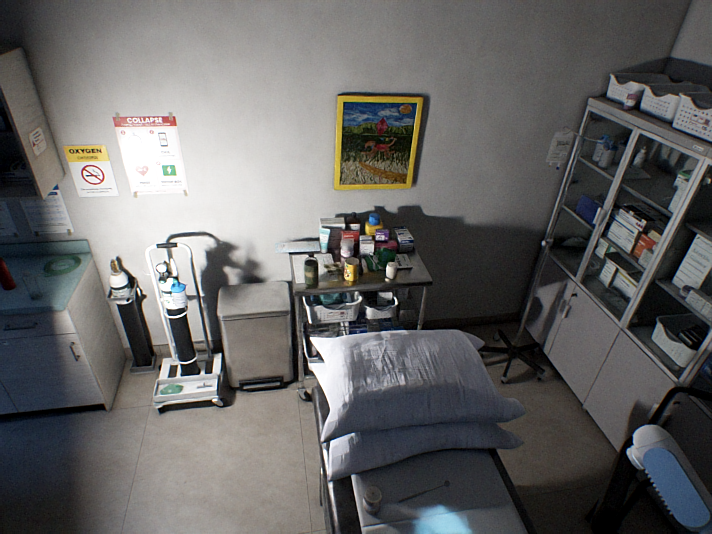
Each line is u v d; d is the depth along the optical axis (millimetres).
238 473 2444
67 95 2156
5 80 1860
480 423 1624
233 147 2432
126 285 2660
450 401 1563
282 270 2930
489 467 1576
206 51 2155
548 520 2298
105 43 2066
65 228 2519
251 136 2416
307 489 2386
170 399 2667
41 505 2265
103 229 2562
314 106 2386
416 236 2965
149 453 2522
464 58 2383
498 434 1632
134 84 2180
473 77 2447
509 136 2680
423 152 2641
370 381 1572
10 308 2181
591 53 2487
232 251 2787
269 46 2190
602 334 2634
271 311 2604
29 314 2243
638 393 2398
